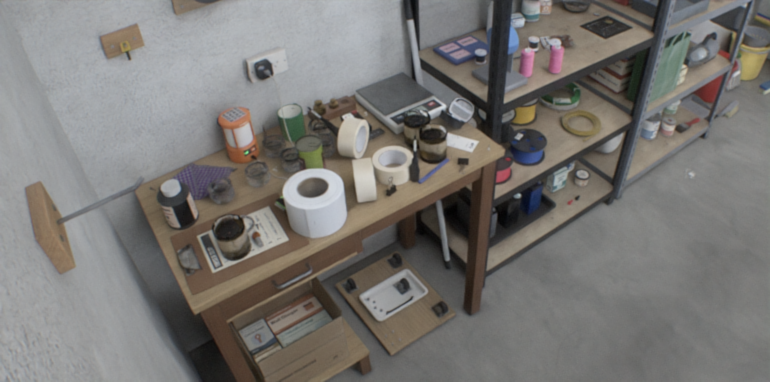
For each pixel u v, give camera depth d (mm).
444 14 1959
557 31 2082
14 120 690
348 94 1908
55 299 487
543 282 2370
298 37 1659
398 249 2524
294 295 1937
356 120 1609
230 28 1506
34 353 353
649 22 2156
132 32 1321
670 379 2004
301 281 1504
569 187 2656
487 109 1738
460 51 1937
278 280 1442
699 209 2669
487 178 1751
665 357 2076
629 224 2606
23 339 344
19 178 570
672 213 2653
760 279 2332
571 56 1940
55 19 1201
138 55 1384
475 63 1904
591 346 2131
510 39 1677
